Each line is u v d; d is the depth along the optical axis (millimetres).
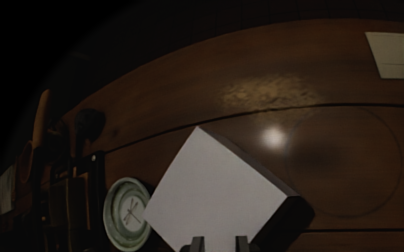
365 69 217
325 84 233
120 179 291
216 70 255
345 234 262
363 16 835
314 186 260
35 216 256
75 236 301
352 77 223
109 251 348
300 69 234
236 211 217
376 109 226
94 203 320
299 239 275
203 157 215
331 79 229
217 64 253
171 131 286
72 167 293
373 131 233
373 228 254
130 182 292
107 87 297
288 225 275
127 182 293
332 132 243
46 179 375
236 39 240
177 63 263
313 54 226
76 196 296
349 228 260
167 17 1062
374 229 255
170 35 1092
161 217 237
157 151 295
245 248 148
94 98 307
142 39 1134
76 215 299
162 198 233
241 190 213
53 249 329
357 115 233
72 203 290
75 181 291
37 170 247
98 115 294
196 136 212
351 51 215
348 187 252
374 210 250
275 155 263
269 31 229
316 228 268
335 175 252
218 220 223
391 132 228
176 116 279
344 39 212
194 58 257
